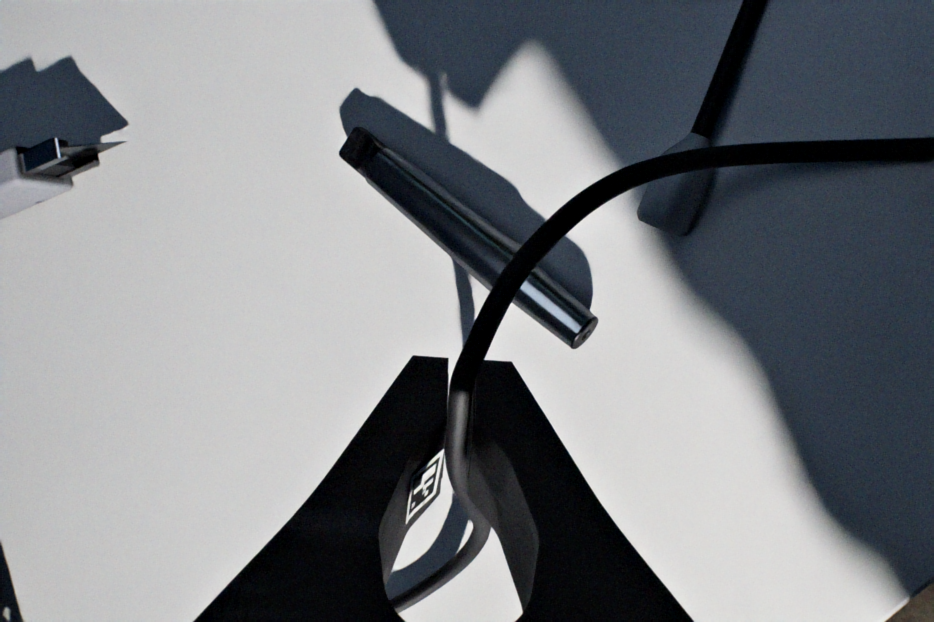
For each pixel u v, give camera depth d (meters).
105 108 0.337
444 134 0.262
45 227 0.360
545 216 0.247
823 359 0.213
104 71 0.336
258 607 0.127
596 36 0.237
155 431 0.334
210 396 0.318
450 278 0.264
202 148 0.312
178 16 0.315
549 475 0.154
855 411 0.210
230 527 0.317
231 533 0.317
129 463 0.342
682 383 0.230
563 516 0.146
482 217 0.247
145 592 0.342
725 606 0.228
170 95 0.319
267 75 0.295
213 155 0.310
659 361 0.233
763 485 0.222
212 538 0.322
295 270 0.294
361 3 0.274
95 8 0.336
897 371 0.205
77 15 0.342
